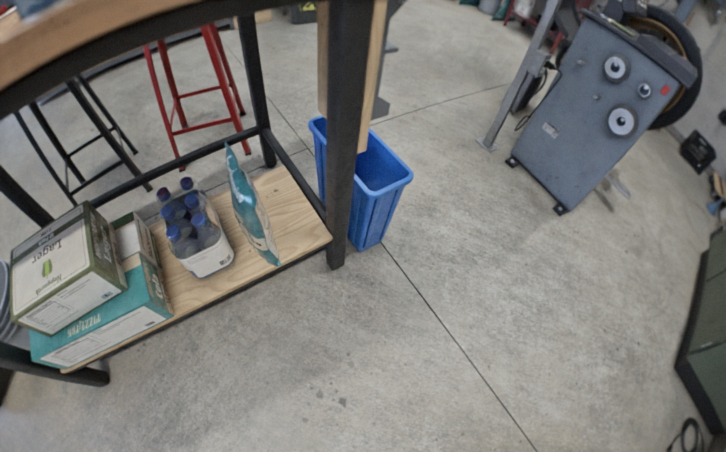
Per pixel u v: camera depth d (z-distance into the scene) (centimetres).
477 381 84.5
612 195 138.7
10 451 47.9
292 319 94.2
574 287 104.6
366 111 51.0
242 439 71.3
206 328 89.7
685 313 95.5
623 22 75.4
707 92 150.5
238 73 178.2
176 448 66.6
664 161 172.7
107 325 53.0
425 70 192.7
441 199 126.2
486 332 94.2
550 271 108.7
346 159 58.6
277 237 82.5
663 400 72.5
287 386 81.9
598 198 135.9
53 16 13.9
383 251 110.5
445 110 165.2
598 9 214.7
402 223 118.0
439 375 85.8
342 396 81.3
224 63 122.3
